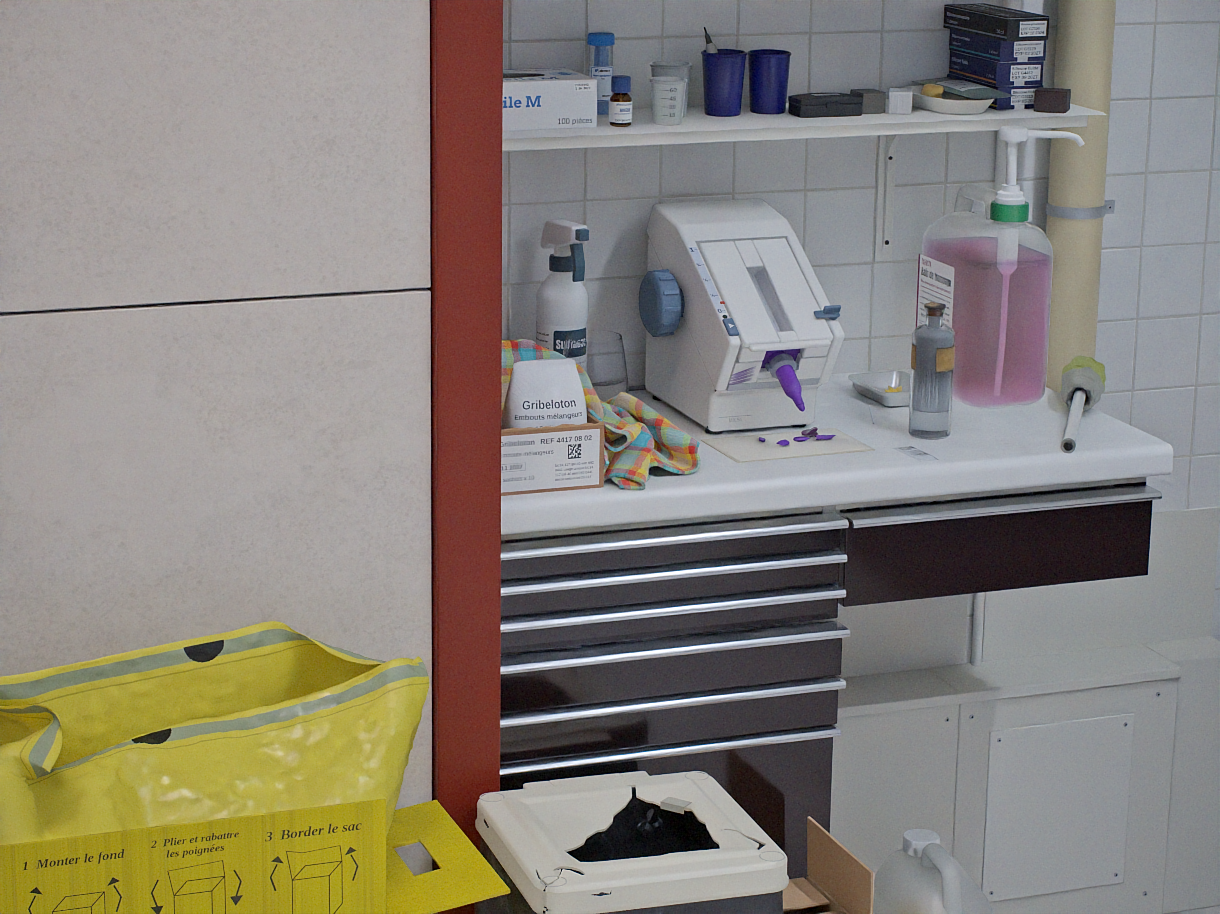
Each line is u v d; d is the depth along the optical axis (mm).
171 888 2929
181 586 3181
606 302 3844
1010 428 3700
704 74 3716
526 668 3360
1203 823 4296
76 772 3012
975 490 3538
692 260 3631
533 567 3372
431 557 3289
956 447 3600
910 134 3942
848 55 3879
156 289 3087
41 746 2928
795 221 3913
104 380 3092
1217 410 4234
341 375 3186
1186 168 4112
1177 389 4200
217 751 3084
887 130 3705
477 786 3356
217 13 3036
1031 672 4147
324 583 3240
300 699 3148
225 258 3106
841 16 3862
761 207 3761
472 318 3208
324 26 3081
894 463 3519
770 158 3876
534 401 3358
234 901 2957
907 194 3964
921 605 4129
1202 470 4251
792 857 3599
